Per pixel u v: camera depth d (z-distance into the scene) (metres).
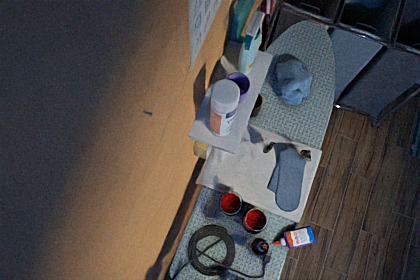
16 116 0.266
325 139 2.470
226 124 0.943
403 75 1.928
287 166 1.469
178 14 0.548
